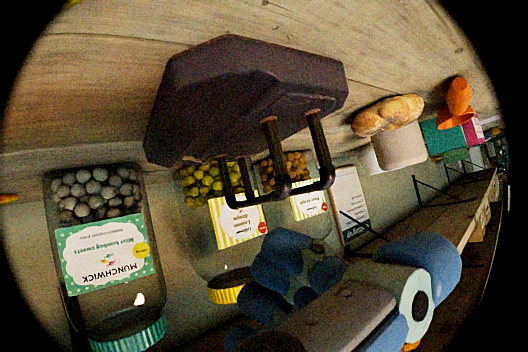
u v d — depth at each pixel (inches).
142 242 9.07
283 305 3.45
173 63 4.10
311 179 16.50
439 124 12.14
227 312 17.88
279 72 4.40
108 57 3.65
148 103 5.58
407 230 30.31
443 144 15.96
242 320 17.55
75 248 7.79
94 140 6.80
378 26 4.43
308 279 2.83
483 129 41.62
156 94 5.28
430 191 47.60
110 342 7.92
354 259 25.17
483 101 13.80
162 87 4.80
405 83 8.08
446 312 26.55
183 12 3.18
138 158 9.79
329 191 27.29
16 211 11.83
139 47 3.65
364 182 32.62
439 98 11.09
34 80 3.45
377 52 5.52
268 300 3.45
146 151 7.97
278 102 5.26
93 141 6.85
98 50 3.41
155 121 5.94
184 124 5.62
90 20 2.78
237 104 5.32
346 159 31.30
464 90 7.76
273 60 4.35
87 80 4.05
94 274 7.93
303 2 3.49
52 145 6.22
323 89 5.17
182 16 3.25
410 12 4.02
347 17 4.02
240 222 12.21
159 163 8.72
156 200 16.86
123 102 5.21
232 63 3.88
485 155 121.27
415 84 8.37
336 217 26.97
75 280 7.55
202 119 5.48
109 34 3.19
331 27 4.26
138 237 9.04
